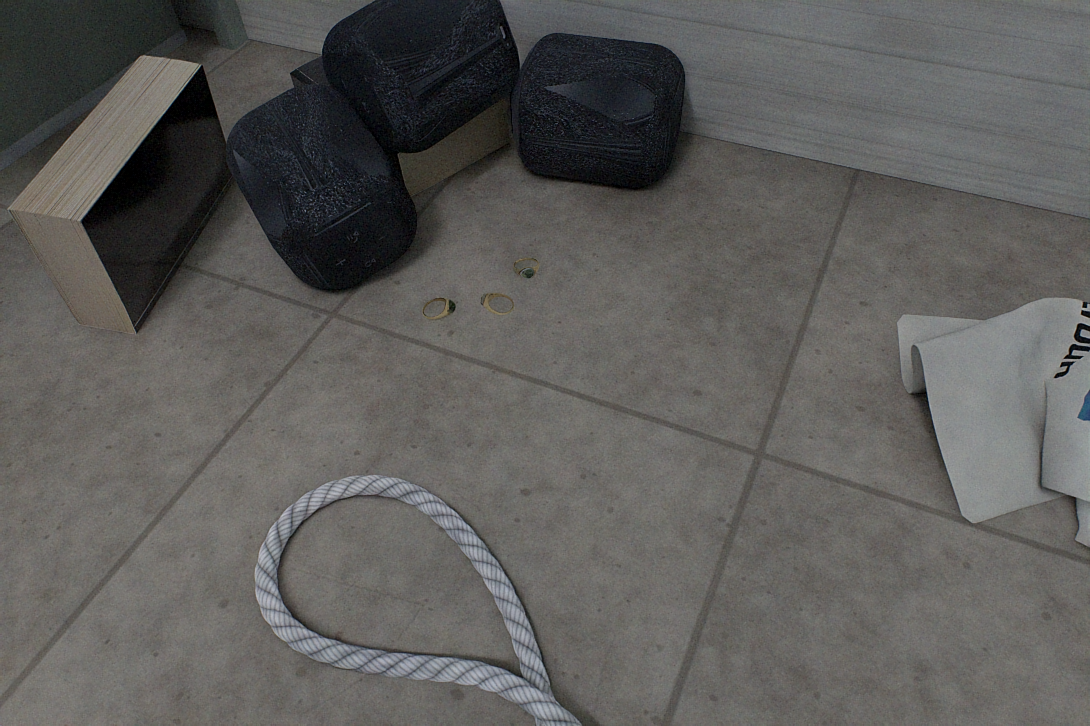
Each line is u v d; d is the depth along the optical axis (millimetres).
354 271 576
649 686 406
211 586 451
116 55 794
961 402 463
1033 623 419
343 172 530
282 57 831
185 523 478
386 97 564
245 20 844
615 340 559
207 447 513
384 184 541
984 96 593
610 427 511
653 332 563
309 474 497
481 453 502
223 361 561
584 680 409
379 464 500
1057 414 464
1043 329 477
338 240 543
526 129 630
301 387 543
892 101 623
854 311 568
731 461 491
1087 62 550
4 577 459
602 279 599
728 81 668
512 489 484
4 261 639
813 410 514
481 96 602
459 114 597
